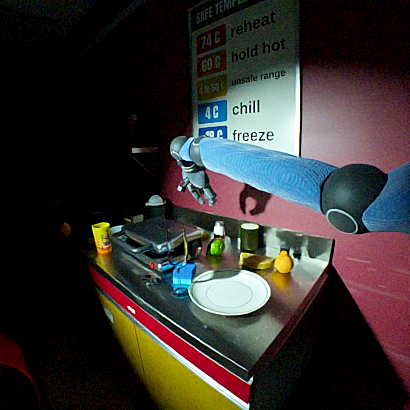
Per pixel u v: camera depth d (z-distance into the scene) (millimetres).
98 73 1860
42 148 3778
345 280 853
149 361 823
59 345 1499
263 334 531
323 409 1009
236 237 1167
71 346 1501
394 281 726
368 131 701
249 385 468
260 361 468
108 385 1223
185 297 694
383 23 588
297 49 775
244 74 956
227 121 1073
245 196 1110
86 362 1377
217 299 671
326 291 916
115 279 794
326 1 676
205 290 718
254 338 520
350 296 848
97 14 1711
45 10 1681
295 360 723
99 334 1256
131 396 1163
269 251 999
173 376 714
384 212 263
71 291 1512
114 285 810
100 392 1174
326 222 869
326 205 352
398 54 586
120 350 1046
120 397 1153
